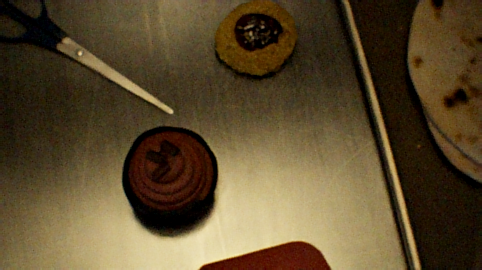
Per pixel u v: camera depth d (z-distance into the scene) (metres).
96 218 0.503
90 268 0.491
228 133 0.526
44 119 0.525
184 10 0.557
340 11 0.562
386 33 0.556
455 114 0.510
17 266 0.489
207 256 0.497
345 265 0.498
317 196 0.514
